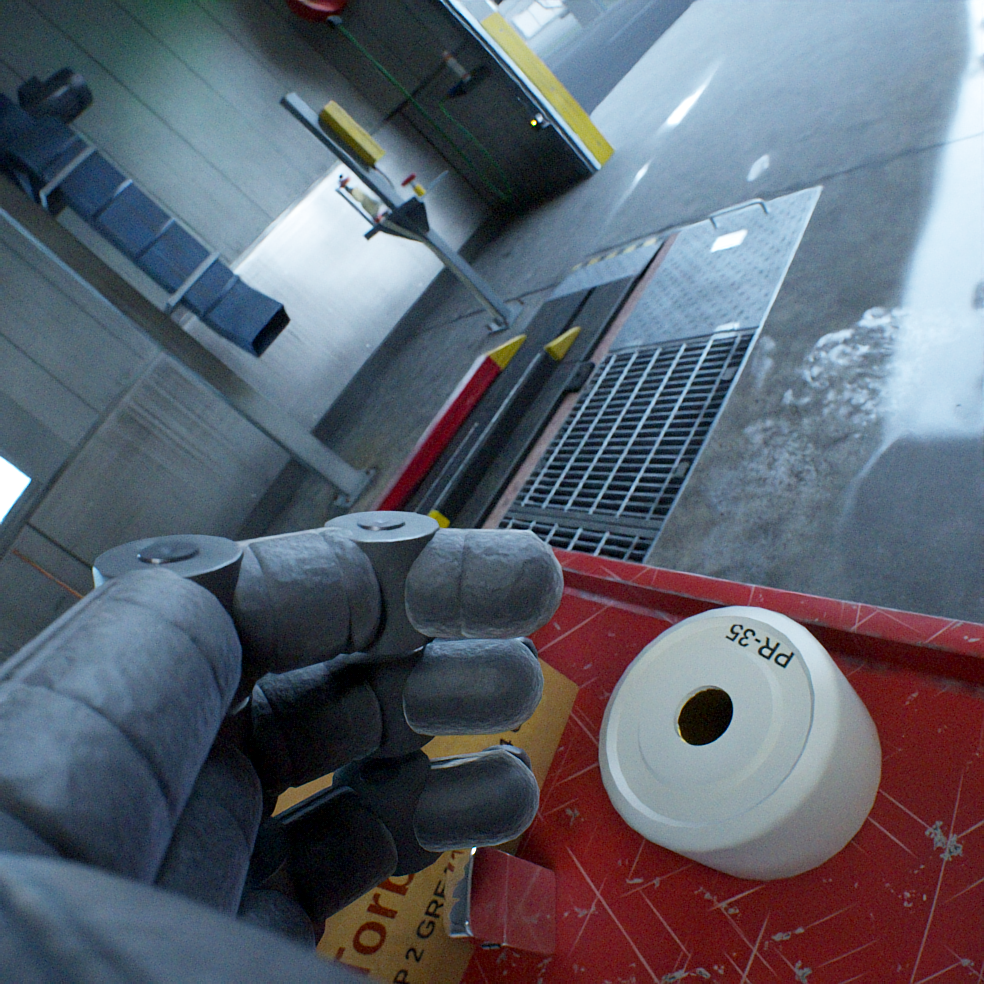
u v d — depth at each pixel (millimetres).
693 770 177
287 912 67
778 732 168
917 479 999
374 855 80
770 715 171
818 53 2587
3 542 2996
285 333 3838
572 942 220
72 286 3138
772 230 1874
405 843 85
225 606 62
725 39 4013
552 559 79
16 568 3042
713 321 1796
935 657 179
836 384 1286
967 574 830
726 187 2323
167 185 3377
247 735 72
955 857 149
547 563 77
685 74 4054
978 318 1080
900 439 1075
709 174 2528
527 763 95
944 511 922
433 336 3856
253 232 3684
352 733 80
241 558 66
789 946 166
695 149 2855
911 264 1317
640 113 4123
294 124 3765
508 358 2629
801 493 1183
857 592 963
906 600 886
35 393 3070
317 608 68
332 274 3980
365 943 214
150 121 3278
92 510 3269
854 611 205
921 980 131
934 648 175
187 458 3554
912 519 962
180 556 62
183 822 53
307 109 2464
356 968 209
